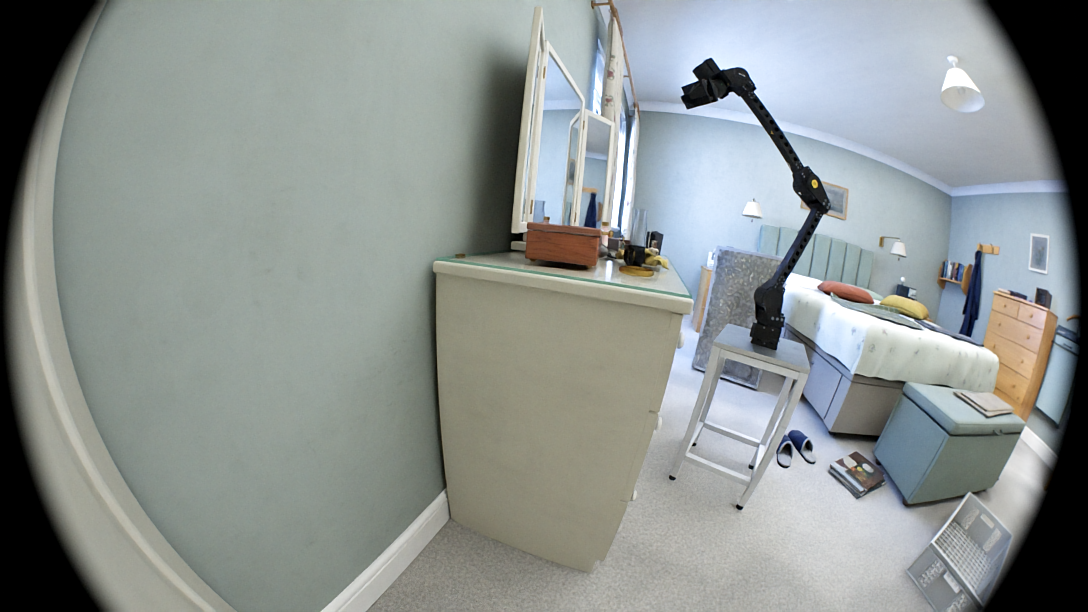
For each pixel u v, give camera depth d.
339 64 0.288
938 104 0.651
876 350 0.897
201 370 0.206
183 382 0.183
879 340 0.890
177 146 0.140
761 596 0.454
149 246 0.137
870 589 0.296
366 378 0.467
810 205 0.735
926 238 1.780
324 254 0.361
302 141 0.285
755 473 0.758
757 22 1.094
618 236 3.284
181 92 0.119
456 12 0.444
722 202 2.804
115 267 0.101
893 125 1.287
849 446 0.996
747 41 1.323
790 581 0.467
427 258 0.574
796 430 1.146
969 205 1.127
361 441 0.462
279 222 0.286
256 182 0.244
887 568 0.322
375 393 0.490
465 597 0.519
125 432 0.101
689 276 3.092
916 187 1.726
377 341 0.483
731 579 0.537
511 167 0.815
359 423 0.457
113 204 0.086
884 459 0.752
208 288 0.212
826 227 2.396
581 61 1.203
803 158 2.342
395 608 0.445
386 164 0.428
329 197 0.348
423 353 0.608
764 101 2.049
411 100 0.433
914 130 1.126
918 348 0.787
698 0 1.098
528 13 0.684
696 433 1.052
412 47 0.390
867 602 0.262
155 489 0.119
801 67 1.330
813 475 0.875
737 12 1.080
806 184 0.682
